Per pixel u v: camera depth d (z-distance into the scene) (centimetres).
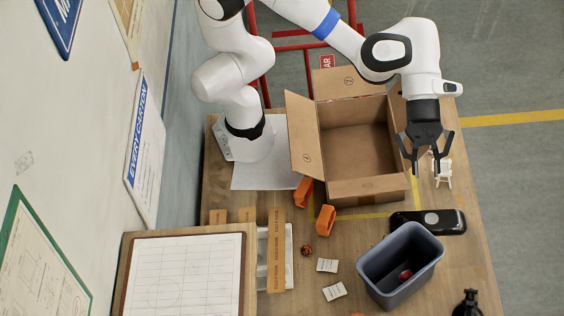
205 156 220.9
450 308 180.3
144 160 157.7
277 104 340.4
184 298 128.2
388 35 154.1
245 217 198.1
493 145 310.5
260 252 195.3
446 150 155.3
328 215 195.1
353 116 217.2
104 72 137.9
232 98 194.3
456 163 208.3
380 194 199.2
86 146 124.6
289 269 187.9
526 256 275.2
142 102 160.1
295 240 198.1
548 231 281.0
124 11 154.0
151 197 160.8
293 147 193.1
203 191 212.5
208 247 134.4
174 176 188.2
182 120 203.8
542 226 282.7
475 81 335.2
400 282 186.0
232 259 132.2
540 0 365.0
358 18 372.3
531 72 334.7
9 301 91.3
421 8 371.5
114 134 140.8
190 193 206.1
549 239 278.7
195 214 210.5
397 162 204.9
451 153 210.7
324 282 188.9
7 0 98.7
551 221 283.6
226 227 137.4
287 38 368.8
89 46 130.6
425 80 153.6
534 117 317.6
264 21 379.3
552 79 330.5
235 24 179.0
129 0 158.6
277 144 220.3
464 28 358.5
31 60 104.9
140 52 165.1
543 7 361.5
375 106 214.4
